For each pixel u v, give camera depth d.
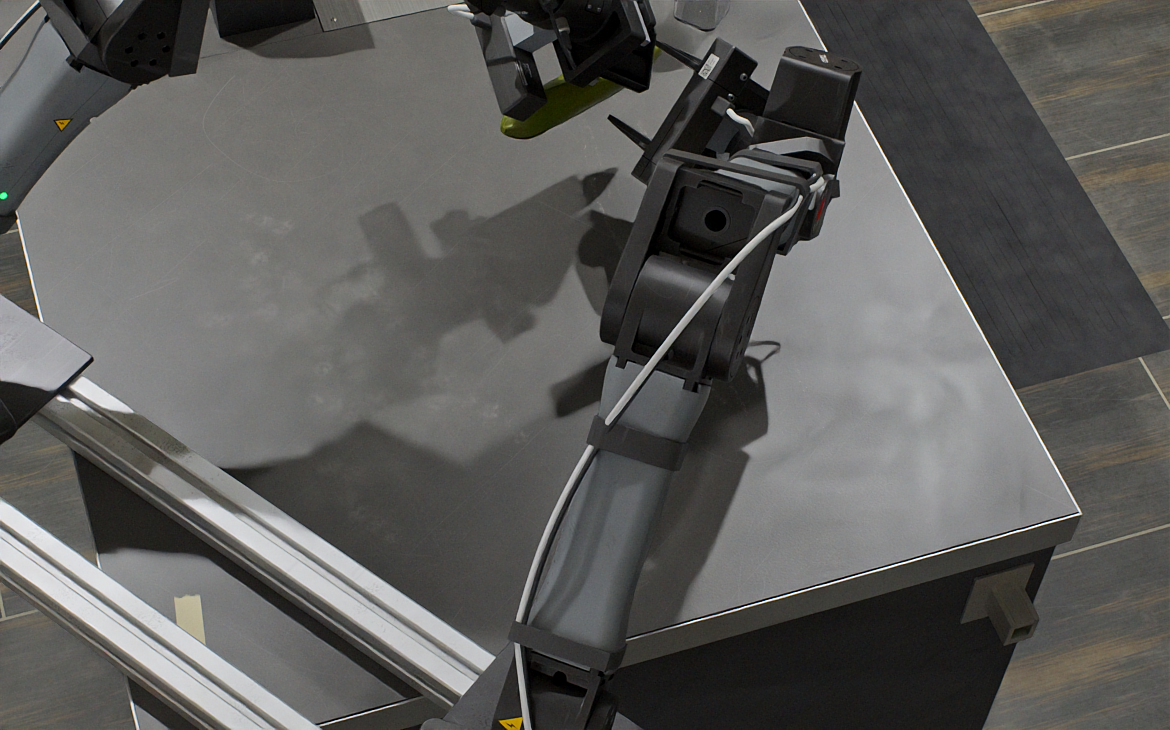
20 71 1.485
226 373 1.714
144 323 1.740
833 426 1.701
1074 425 2.840
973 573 1.716
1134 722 2.585
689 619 1.594
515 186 1.839
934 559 1.641
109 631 1.528
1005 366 2.890
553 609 1.343
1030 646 2.642
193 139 1.859
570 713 1.336
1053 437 2.827
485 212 1.821
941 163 3.101
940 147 3.120
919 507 1.659
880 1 3.293
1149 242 3.030
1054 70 3.223
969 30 3.264
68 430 1.642
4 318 1.681
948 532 1.646
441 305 1.761
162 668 1.512
